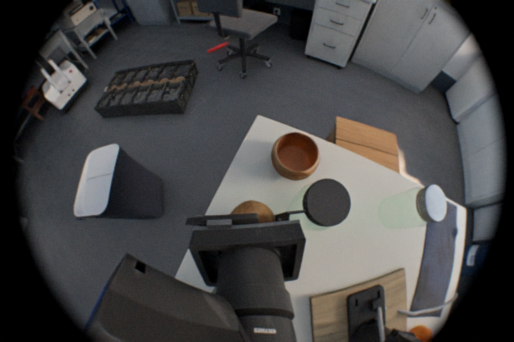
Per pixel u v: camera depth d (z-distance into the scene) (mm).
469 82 1022
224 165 1122
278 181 321
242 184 318
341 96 1364
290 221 151
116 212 572
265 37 1717
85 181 585
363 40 1294
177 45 1707
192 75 1381
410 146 1183
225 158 1141
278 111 1289
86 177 593
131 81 1299
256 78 1433
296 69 1487
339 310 217
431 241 259
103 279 789
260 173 327
